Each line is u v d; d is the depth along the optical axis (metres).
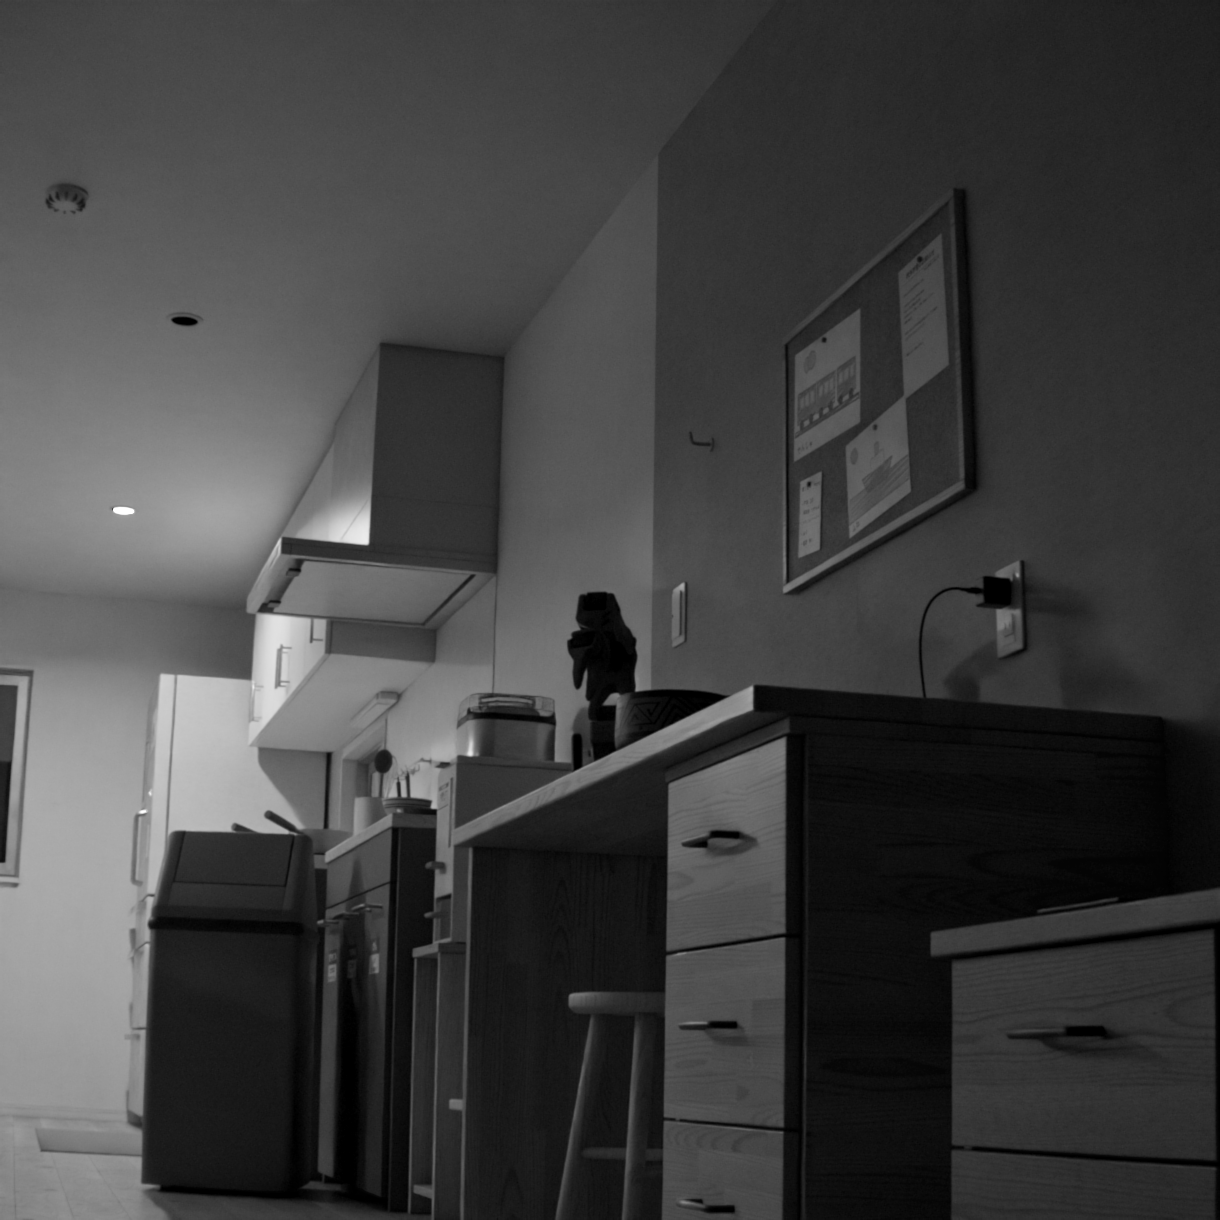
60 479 6.715
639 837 3.122
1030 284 2.552
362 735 7.223
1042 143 2.542
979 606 2.529
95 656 8.388
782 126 3.504
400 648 6.023
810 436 3.223
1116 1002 1.465
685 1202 2.102
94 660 8.383
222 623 8.592
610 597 2.895
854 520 3.020
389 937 4.106
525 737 4.314
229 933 4.331
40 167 4.293
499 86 3.943
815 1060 1.954
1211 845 2.050
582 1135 2.864
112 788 8.292
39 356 5.510
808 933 1.981
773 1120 1.968
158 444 6.321
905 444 2.862
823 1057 1.958
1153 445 2.232
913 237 2.890
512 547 5.211
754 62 3.678
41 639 8.330
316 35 3.731
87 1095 7.980
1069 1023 1.529
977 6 2.756
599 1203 3.236
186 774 7.696
